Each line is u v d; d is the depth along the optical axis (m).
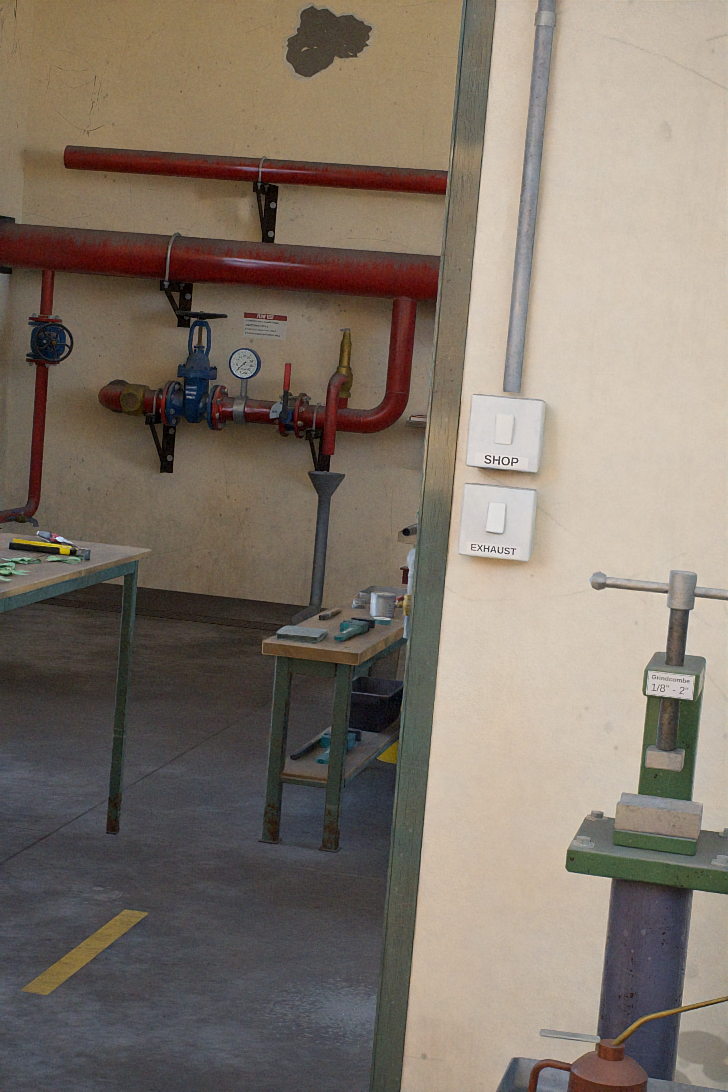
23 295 10.469
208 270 9.905
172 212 10.251
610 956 2.271
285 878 5.323
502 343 2.565
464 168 2.552
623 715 2.574
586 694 2.582
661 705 2.255
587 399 2.548
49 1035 4.067
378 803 6.227
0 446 10.477
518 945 2.631
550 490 2.569
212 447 10.315
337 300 10.101
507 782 2.615
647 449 2.537
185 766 6.509
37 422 10.249
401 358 9.776
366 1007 4.383
